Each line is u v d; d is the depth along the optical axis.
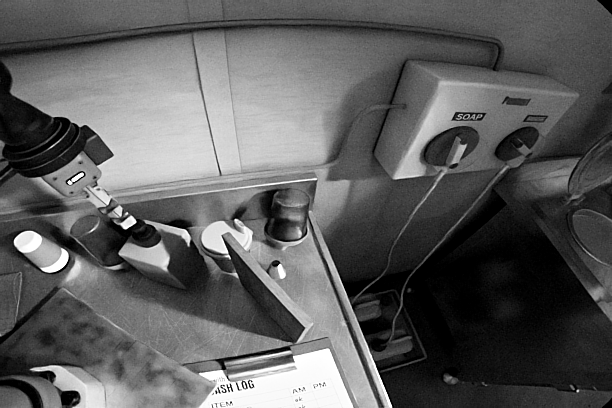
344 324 0.453
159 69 0.287
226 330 0.434
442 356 1.175
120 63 0.266
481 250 0.865
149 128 0.358
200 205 0.505
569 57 0.370
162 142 0.385
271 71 0.326
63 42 0.217
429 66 0.325
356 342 0.433
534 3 0.282
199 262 0.496
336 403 0.360
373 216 0.739
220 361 0.396
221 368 0.389
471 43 0.328
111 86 0.288
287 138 0.436
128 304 0.446
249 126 0.399
